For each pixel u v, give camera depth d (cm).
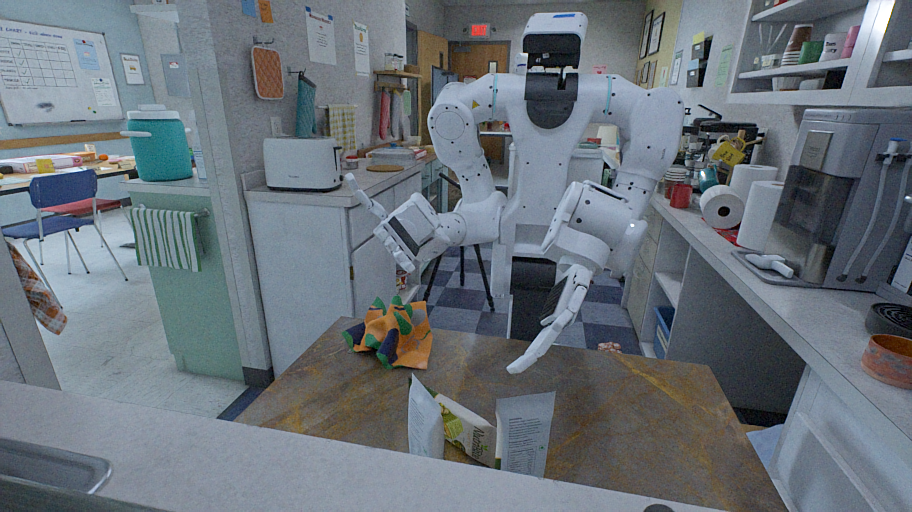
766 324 173.1
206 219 173.2
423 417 52.9
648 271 229.7
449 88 102.8
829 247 108.6
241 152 163.2
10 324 67.2
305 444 42.8
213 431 44.3
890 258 106.5
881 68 127.9
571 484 38.8
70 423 45.1
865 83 129.2
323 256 168.6
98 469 39.1
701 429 74.2
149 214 170.1
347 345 97.6
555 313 57.4
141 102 515.9
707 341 180.7
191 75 150.3
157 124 171.0
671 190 208.1
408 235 73.8
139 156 174.0
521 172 101.7
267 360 191.3
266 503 36.6
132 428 44.5
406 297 256.9
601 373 89.0
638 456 68.3
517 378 87.0
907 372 72.1
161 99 531.4
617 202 62.9
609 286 309.1
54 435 43.5
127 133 166.8
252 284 176.7
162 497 36.9
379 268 196.3
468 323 255.0
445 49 625.8
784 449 93.7
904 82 127.9
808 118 117.5
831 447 81.6
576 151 436.9
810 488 84.3
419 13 559.4
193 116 168.1
